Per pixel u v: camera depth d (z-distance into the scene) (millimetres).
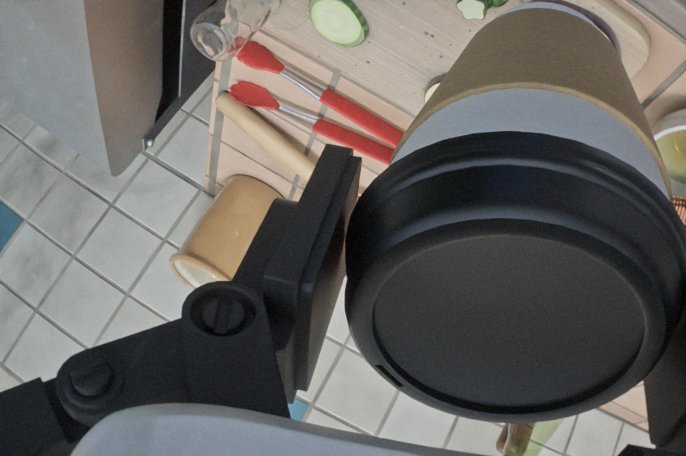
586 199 81
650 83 394
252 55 544
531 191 82
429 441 781
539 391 106
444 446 784
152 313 760
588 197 81
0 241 733
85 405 68
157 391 73
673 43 359
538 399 108
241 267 95
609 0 355
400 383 116
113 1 466
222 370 72
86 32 454
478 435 803
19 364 666
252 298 82
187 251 703
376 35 461
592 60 119
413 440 776
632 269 81
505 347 101
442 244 87
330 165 107
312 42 499
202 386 69
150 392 73
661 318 85
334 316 833
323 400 772
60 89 563
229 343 75
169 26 837
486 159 87
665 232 84
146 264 791
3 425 65
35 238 753
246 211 733
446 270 93
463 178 87
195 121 916
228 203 739
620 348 94
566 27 135
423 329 103
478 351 103
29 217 765
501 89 106
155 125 728
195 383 69
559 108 97
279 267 85
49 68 538
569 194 81
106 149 625
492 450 797
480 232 84
